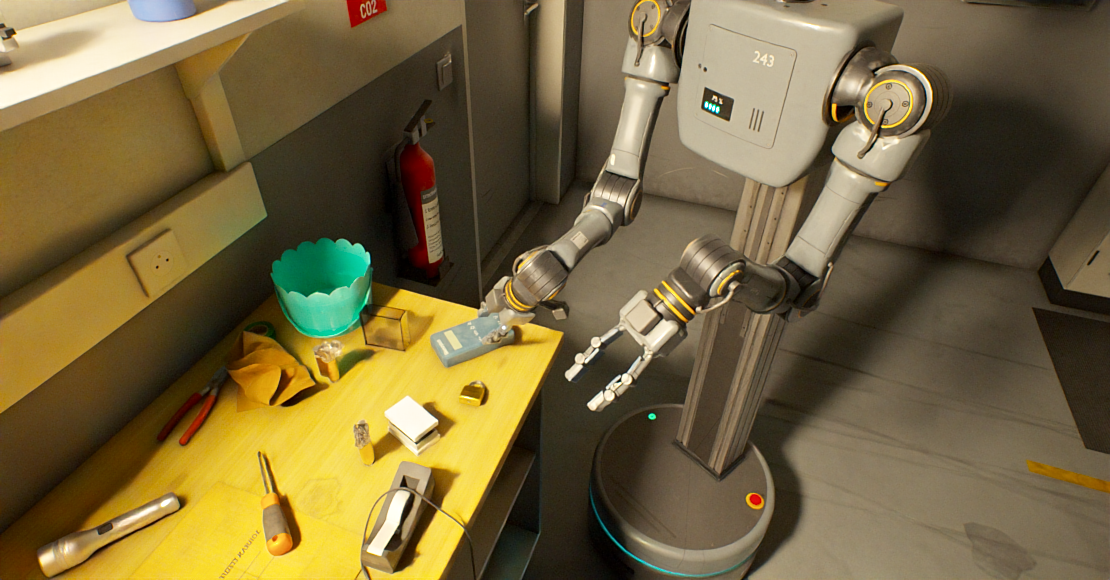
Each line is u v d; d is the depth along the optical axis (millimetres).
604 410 2308
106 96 942
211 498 992
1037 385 2453
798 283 1019
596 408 841
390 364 1230
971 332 2679
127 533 937
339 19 1389
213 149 1129
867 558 1891
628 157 1200
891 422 2293
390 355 1248
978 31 2553
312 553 926
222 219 1151
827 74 911
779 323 1475
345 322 1271
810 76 924
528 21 2833
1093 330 2701
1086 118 2607
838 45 884
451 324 1322
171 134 1058
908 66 841
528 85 3018
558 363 2487
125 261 987
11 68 721
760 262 1361
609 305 2764
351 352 1252
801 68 925
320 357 1146
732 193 3333
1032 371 2510
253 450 1068
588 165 3534
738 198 3338
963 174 2886
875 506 2026
